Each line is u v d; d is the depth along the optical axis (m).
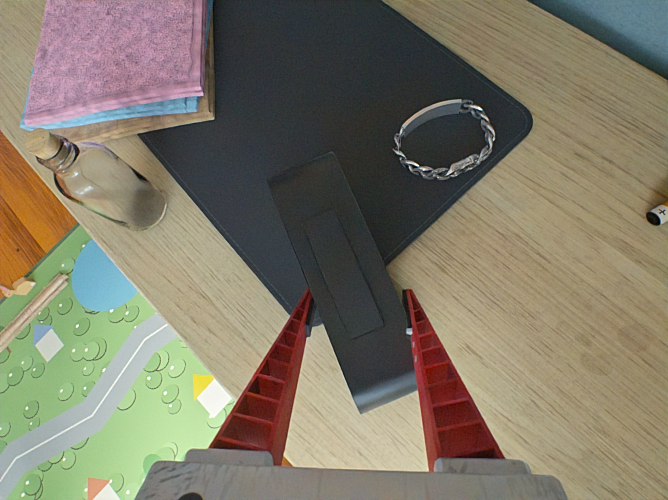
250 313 0.274
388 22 0.317
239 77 0.322
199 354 0.271
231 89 0.320
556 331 0.245
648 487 0.217
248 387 0.143
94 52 0.320
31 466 1.036
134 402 1.045
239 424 0.133
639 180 0.262
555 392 0.236
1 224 1.259
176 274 0.288
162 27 0.316
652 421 0.225
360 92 0.303
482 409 0.239
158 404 1.036
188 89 0.299
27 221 1.248
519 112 0.282
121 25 0.325
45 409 1.073
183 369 1.051
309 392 0.255
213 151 0.307
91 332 1.114
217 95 0.320
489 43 0.304
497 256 0.261
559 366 0.239
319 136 0.298
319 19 0.327
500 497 0.083
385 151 0.287
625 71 0.284
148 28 0.318
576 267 0.253
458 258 0.265
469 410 0.134
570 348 0.241
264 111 0.310
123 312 1.117
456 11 0.316
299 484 0.087
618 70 0.285
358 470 0.090
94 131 0.321
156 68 0.306
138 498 0.085
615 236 0.255
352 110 0.300
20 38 0.376
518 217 0.266
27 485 1.024
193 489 0.087
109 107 0.309
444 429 0.123
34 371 1.106
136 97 0.303
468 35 0.309
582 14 0.311
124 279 1.143
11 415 1.081
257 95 0.315
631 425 0.226
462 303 0.257
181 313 0.280
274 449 0.122
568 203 0.264
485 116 0.271
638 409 0.227
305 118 0.304
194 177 0.303
